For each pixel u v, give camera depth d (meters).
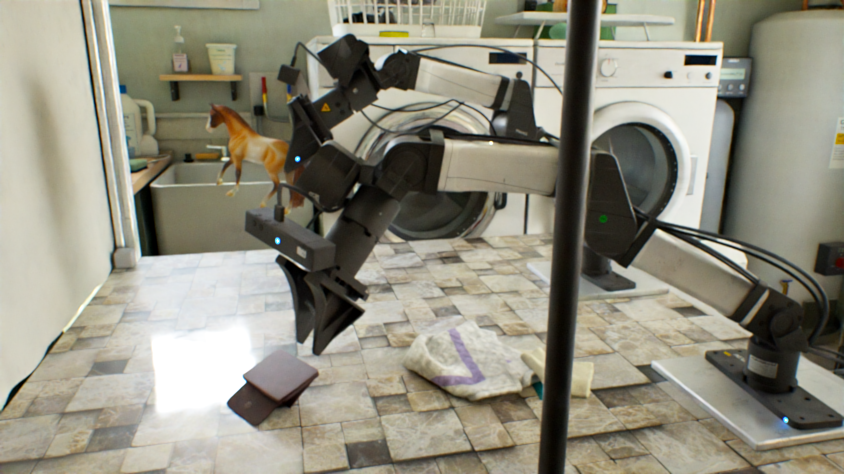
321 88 1.851
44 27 1.042
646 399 0.836
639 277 1.285
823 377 0.874
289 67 0.986
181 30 2.471
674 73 2.096
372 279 1.297
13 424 0.768
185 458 0.704
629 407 0.816
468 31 2.127
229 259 1.424
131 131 2.359
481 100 1.110
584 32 0.331
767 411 0.787
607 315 1.117
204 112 2.574
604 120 2.035
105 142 1.315
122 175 1.341
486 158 0.715
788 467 0.695
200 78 2.411
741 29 3.032
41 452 0.714
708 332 1.048
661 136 2.118
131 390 0.850
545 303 1.172
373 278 1.303
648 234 0.731
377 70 1.042
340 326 0.752
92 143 1.267
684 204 2.252
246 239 2.161
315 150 1.056
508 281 1.291
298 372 0.817
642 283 1.249
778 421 0.765
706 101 2.157
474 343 0.939
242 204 2.125
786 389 0.815
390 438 0.745
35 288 0.942
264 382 0.812
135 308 1.135
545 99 2.020
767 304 0.773
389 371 0.908
